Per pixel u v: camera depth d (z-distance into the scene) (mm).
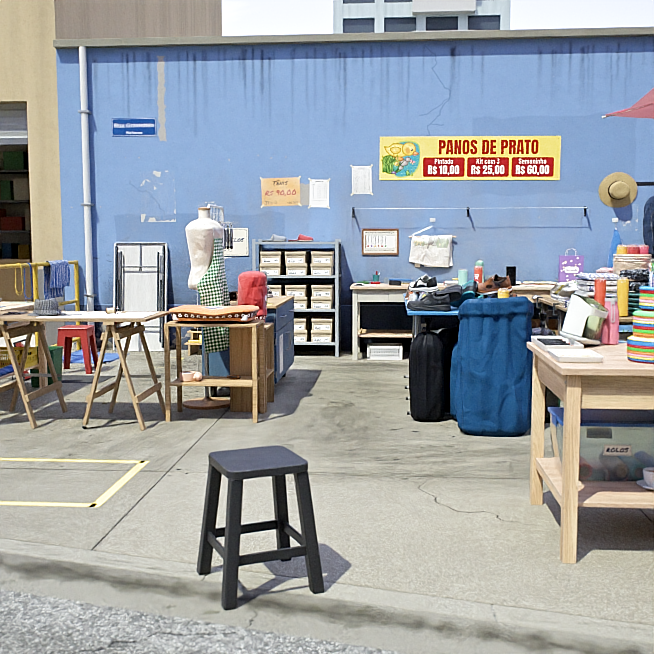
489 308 5042
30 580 2970
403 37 8720
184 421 5602
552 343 3605
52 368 5870
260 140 9026
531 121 8780
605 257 8860
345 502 3852
